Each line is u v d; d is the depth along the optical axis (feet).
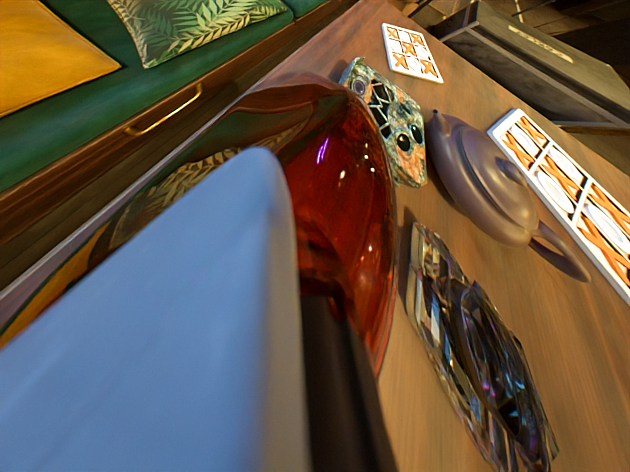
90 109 1.387
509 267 0.855
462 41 4.336
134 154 2.299
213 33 1.688
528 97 4.137
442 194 0.890
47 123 1.333
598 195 1.171
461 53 4.494
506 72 4.126
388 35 1.382
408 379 0.646
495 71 4.243
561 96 3.824
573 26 9.319
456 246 0.818
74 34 1.516
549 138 1.282
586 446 0.729
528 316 0.807
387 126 0.781
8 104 1.248
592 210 1.097
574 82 3.622
